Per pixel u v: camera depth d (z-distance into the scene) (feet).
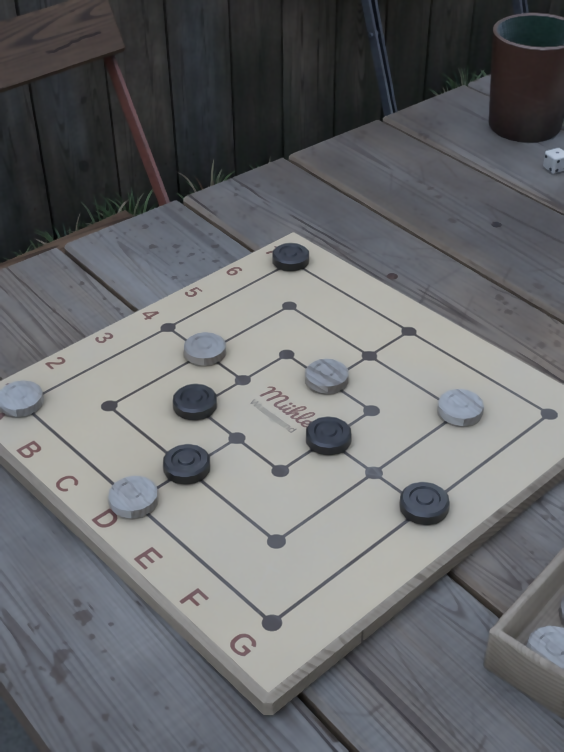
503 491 2.079
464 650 1.867
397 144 3.255
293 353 2.407
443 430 2.212
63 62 4.243
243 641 1.819
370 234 2.876
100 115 6.688
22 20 4.142
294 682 1.767
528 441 2.185
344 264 2.674
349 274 2.641
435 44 8.295
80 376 2.352
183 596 1.892
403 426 2.222
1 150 6.379
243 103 7.375
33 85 6.297
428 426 2.221
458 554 1.980
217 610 1.868
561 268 2.747
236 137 7.486
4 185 6.508
